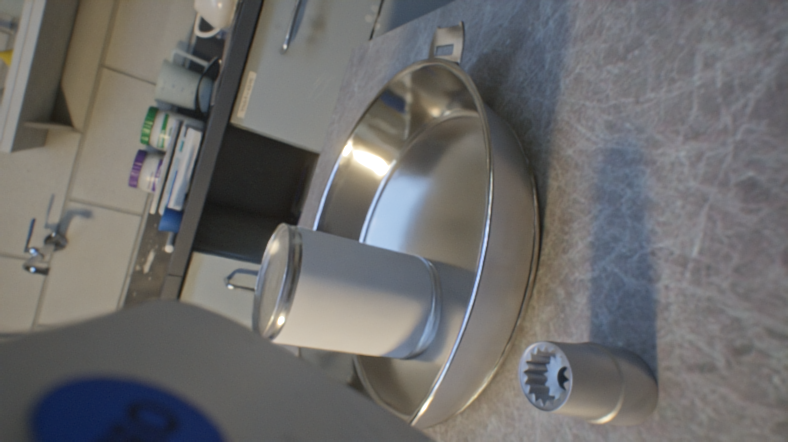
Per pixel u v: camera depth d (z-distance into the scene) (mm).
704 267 164
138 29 1235
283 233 303
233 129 1359
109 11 1201
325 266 272
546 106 262
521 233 224
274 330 266
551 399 167
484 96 324
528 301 231
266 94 840
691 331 163
